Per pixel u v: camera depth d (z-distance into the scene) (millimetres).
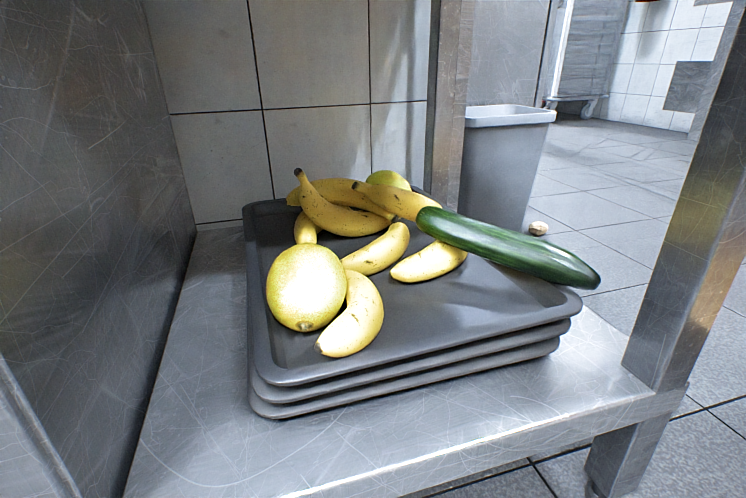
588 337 421
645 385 359
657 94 2653
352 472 289
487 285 434
